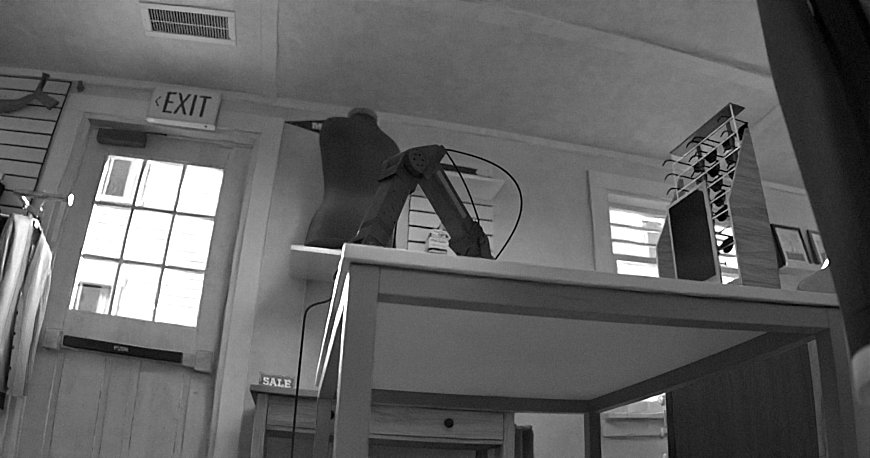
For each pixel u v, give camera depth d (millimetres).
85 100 2673
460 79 2762
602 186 3145
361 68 2709
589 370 1337
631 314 815
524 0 2292
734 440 1426
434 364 1305
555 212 3035
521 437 2172
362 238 1173
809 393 1393
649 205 3264
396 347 1172
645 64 2593
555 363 1271
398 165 1282
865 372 428
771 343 1024
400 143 2988
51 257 2273
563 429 2601
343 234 2360
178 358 2364
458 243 1411
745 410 1445
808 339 951
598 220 3054
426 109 2985
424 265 769
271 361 2440
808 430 1357
